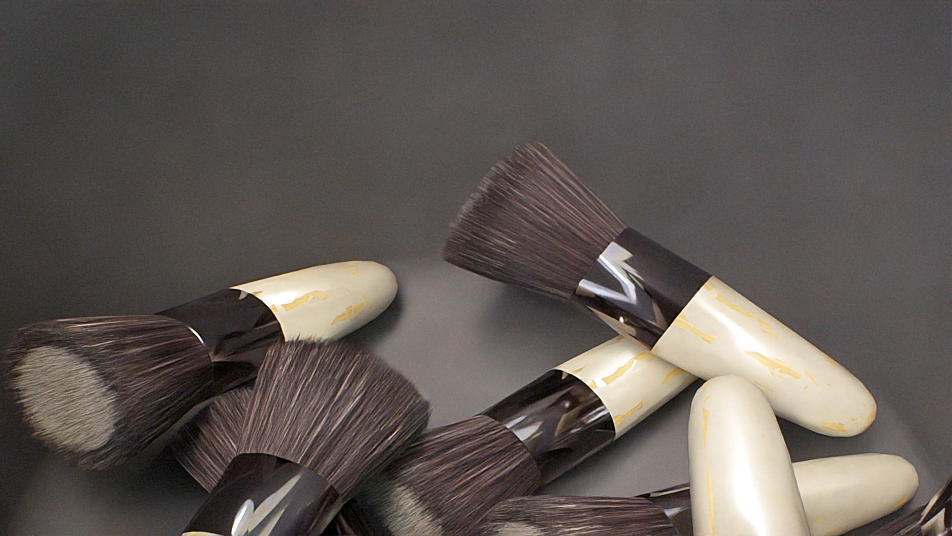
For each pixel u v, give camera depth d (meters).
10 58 0.329
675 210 0.423
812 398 0.395
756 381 0.395
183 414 0.377
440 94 0.396
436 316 0.457
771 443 0.354
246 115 0.384
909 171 0.366
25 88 0.337
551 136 0.409
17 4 0.321
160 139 0.376
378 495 0.400
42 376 0.363
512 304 0.458
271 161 0.401
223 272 0.426
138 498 0.422
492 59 0.386
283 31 0.366
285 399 0.354
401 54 0.382
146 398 0.356
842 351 0.428
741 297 0.399
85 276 0.390
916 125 0.354
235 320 0.387
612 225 0.395
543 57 0.385
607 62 0.383
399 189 0.425
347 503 0.388
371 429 0.356
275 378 0.358
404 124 0.403
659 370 0.413
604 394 0.405
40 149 0.352
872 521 0.423
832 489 0.389
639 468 0.431
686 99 0.387
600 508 0.357
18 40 0.327
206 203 0.402
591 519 0.352
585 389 0.404
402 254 0.449
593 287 0.394
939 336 0.390
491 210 0.386
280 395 0.355
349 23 0.370
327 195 0.420
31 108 0.342
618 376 0.408
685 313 0.391
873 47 0.347
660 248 0.397
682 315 0.392
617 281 0.392
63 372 0.358
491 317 0.457
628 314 0.395
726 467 0.351
